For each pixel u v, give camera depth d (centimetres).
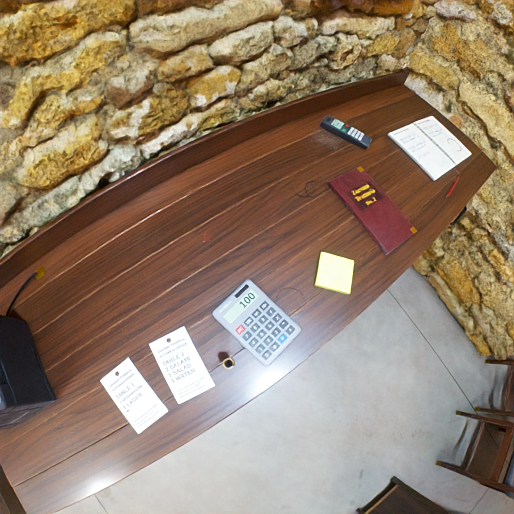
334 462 110.6
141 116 46.5
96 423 39.9
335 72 69.2
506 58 52.4
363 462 110.3
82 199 52.8
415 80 86.8
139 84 40.2
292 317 49.7
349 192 60.2
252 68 51.2
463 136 76.9
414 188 63.9
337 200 60.4
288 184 61.4
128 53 35.3
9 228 43.7
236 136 62.6
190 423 41.5
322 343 48.0
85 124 40.6
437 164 66.9
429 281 147.1
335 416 120.1
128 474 36.8
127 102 41.6
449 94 79.7
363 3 46.2
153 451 39.0
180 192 59.3
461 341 136.1
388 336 136.9
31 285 48.9
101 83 36.2
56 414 39.5
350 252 55.4
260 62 51.1
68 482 34.5
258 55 49.1
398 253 56.0
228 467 108.6
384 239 55.8
